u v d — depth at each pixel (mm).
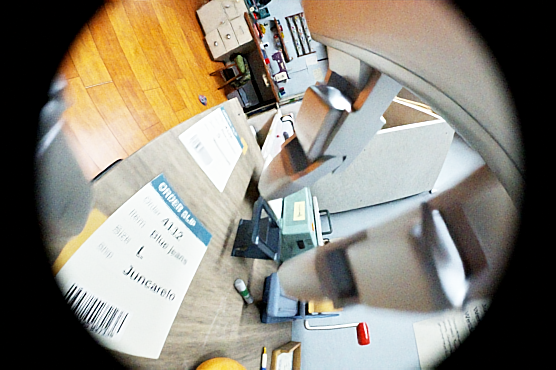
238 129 313
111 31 382
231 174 252
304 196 335
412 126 347
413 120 483
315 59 1976
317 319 345
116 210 73
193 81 1266
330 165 63
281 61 1762
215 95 1666
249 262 238
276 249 206
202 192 175
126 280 62
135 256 76
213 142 215
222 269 170
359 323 200
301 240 281
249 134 370
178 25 985
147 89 749
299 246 283
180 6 959
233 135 283
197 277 128
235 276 190
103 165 469
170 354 59
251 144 370
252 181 332
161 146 125
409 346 176
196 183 168
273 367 166
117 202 75
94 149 423
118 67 506
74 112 307
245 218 265
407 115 515
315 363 234
